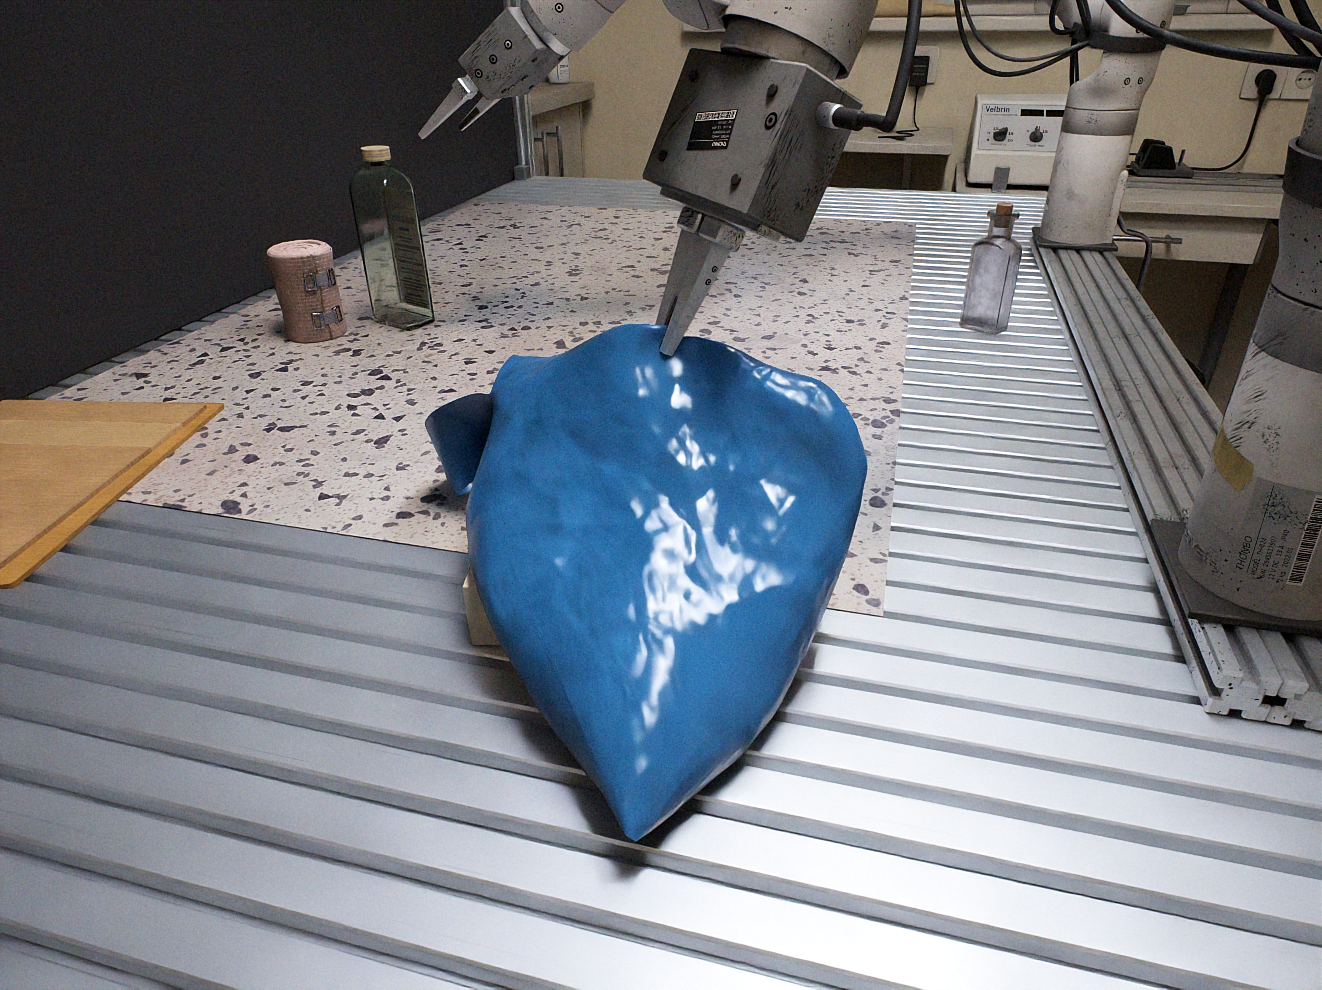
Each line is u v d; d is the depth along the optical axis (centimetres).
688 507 46.6
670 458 47.6
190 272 104.7
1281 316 43.5
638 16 227.3
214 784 43.2
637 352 48.9
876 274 120.1
